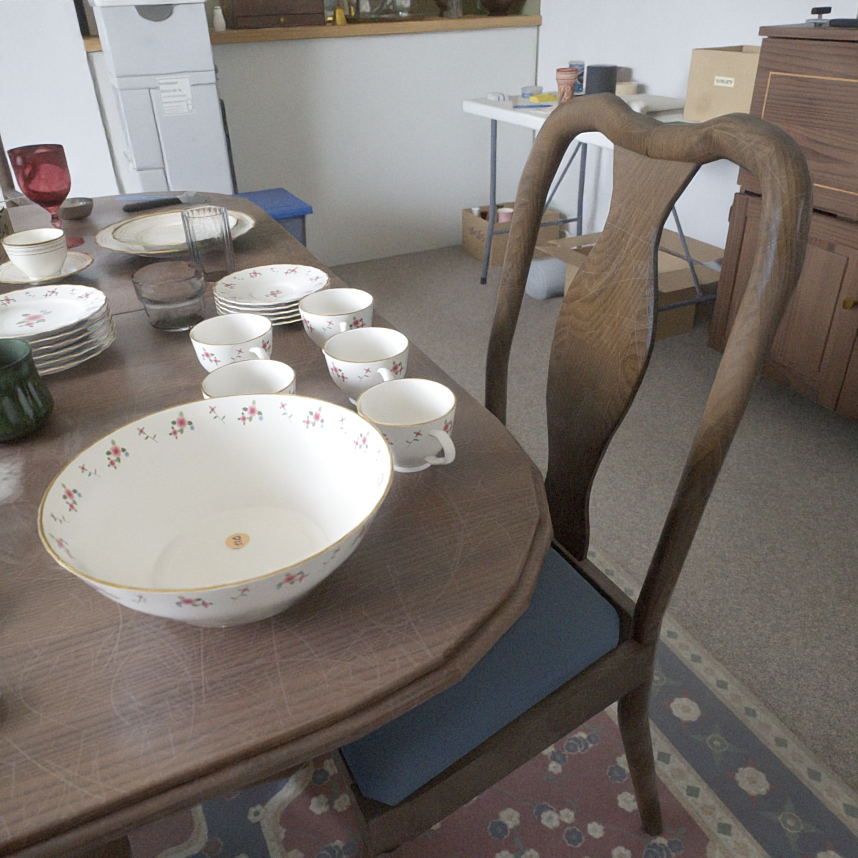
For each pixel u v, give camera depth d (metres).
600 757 1.256
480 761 0.776
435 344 2.734
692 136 0.743
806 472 1.966
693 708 1.335
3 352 0.749
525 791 1.208
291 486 0.604
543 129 0.937
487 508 0.615
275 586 0.435
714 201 2.720
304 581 0.452
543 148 0.945
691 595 1.588
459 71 3.366
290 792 1.218
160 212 1.383
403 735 0.753
